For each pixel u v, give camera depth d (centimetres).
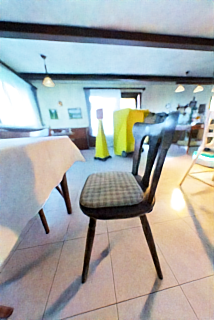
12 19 166.1
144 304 44.3
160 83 437.3
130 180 58.3
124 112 241.6
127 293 47.5
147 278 51.9
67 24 178.3
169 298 45.5
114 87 397.9
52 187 45.0
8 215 23.4
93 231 47.6
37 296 48.0
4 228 21.8
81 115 427.9
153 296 46.3
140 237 71.6
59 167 55.6
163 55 267.8
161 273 50.8
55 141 55.2
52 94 392.3
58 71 313.4
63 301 46.2
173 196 112.0
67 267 57.8
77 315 42.5
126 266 56.9
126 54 257.2
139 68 320.1
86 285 50.6
